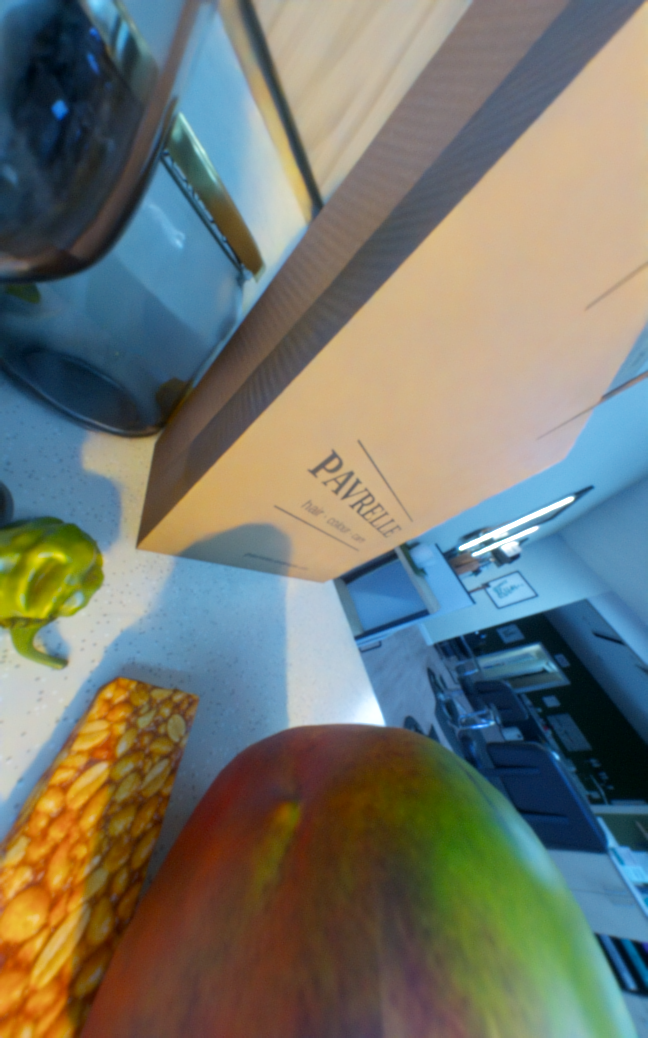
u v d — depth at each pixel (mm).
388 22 135
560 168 56
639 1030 2096
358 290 76
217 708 125
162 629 124
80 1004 56
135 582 125
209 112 147
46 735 79
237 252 106
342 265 97
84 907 62
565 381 118
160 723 93
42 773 74
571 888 2469
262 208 184
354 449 115
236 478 110
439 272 66
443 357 88
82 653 95
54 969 55
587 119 51
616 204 65
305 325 96
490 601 3804
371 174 98
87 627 100
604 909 2332
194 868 52
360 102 152
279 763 65
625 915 2261
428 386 97
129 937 51
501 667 9113
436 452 136
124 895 68
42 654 83
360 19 132
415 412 107
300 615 228
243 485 115
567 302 84
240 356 133
